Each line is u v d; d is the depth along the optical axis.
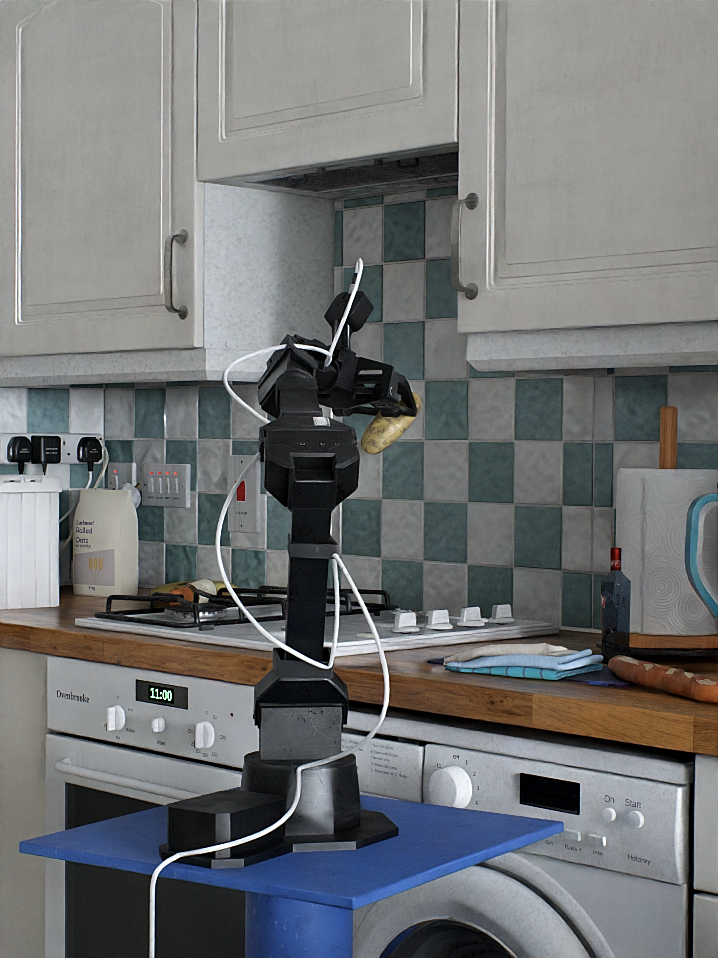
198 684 2.648
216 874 1.845
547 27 2.556
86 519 3.525
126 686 2.772
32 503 3.267
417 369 3.184
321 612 1.972
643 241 2.441
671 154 2.406
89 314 3.351
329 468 1.912
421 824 2.091
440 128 2.705
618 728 2.098
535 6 2.571
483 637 2.757
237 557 3.536
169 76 3.171
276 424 1.977
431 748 2.339
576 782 2.162
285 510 3.435
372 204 3.261
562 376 2.953
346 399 2.293
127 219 3.255
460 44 2.675
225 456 3.559
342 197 3.304
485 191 2.642
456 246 2.635
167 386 3.690
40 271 3.451
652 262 2.435
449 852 1.950
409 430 3.199
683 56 2.391
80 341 3.361
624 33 2.460
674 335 2.436
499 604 2.842
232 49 3.047
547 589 2.978
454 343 3.120
